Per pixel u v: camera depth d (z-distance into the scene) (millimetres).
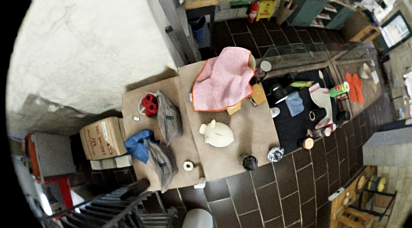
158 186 709
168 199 1472
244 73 631
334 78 901
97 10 266
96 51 447
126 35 463
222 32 1958
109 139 1035
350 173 1665
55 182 845
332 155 1713
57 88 448
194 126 686
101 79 670
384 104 2075
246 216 1487
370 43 2503
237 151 677
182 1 943
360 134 1824
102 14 297
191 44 1051
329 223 1386
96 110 1046
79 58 408
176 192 1502
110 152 1033
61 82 444
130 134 755
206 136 591
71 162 1204
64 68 380
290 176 1626
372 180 1394
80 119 1075
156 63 767
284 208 1527
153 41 578
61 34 219
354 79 941
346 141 1774
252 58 669
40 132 700
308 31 2134
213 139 584
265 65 562
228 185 1567
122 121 1258
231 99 608
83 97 732
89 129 1021
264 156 680
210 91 690
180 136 751
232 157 670
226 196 1536
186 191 1516
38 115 453
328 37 2179
